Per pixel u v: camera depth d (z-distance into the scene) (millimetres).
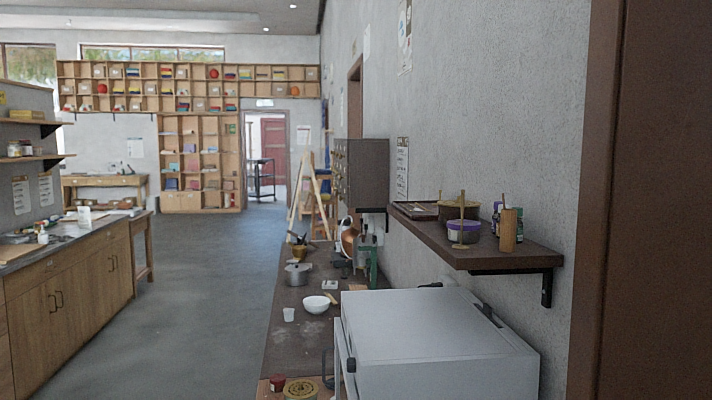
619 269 687
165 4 7826
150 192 9651
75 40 9103
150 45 9375
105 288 3713
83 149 9385
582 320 731
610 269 685
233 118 9642
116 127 9404
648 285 696
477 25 1172
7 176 3398
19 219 3535
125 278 4136
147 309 4155
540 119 872
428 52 1620
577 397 748
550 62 835
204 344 3451
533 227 905
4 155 3368
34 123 3633
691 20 648
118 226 3996
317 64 9417
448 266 1435
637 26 640
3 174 3353
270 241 6874
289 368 1510
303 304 1977
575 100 761
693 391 730
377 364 813
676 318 709
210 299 4411
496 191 1074
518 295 972
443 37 1449
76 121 9300
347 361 872
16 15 7966
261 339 3536
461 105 1297
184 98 9477
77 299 3249
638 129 661
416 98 1796
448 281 1367
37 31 9003
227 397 2747
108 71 9027
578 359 744
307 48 9641
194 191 9369
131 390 2823
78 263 3272
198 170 9548
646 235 684
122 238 4081
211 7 8008
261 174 11061
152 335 3608
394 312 1054
